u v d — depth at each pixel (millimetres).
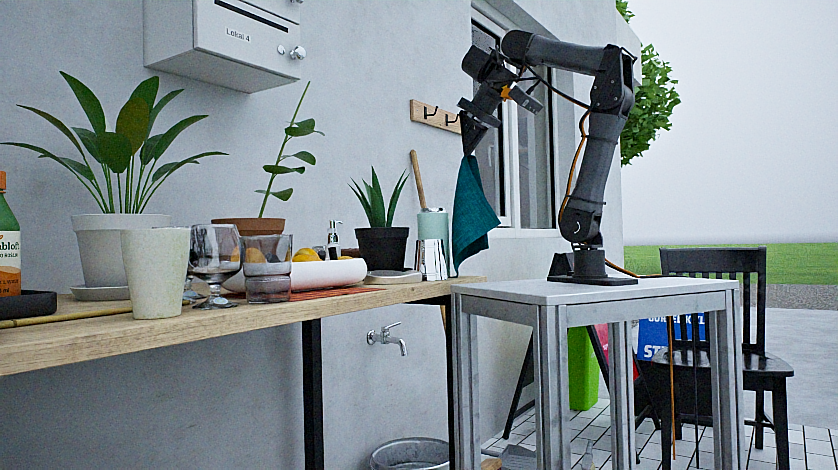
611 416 1332
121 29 1218
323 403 1704
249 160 1498
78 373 1122
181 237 685
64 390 1100
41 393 1066
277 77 1362
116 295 928
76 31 1140
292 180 1626
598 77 1063
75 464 1112
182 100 1336
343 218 1807
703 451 2409
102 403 1159
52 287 1088
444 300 1318
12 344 515
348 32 1858
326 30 1768
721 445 1078
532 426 2785
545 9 3431
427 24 2276
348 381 1802
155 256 662
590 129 1091
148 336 623
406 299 1044
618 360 1310
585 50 1096
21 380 1039
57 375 1090
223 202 1424
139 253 659
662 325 3013
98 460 1149
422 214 1291
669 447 2158
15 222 745
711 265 2475
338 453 1752
